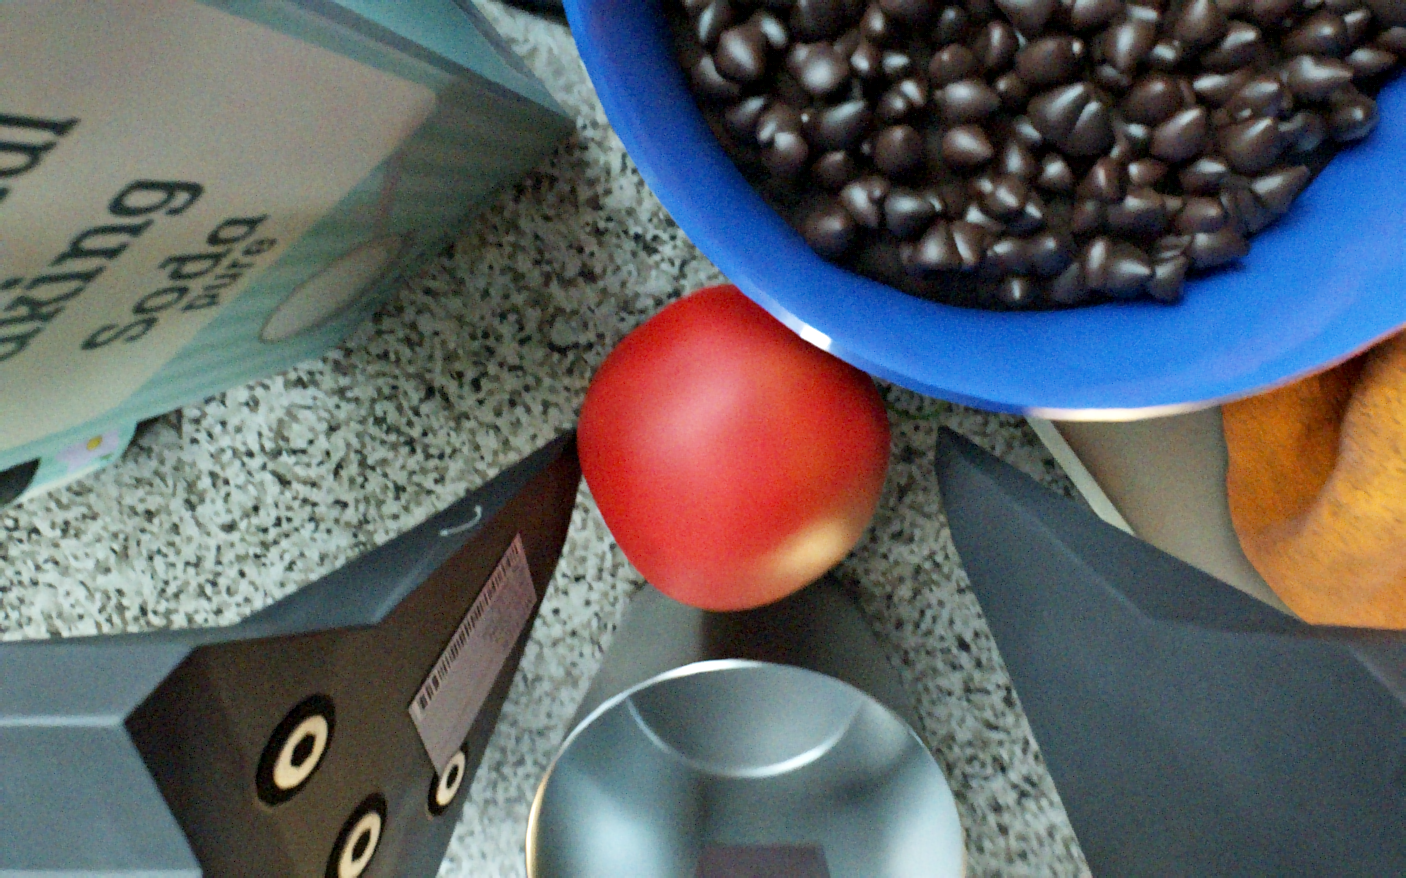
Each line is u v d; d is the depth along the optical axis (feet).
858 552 0.543
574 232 0.503
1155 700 0.215
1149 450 0.508
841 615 0.458
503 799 0.579
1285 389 0.447
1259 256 0.345
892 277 0.361
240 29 0.178
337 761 0.205
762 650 0.377
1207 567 0.523
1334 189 0.343
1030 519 0.285
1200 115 0.306
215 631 0.195
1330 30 0.305
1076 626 0.256
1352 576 0.411
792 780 0.555
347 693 0.208
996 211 0.327
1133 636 0.224
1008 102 0.325
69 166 0.176
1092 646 0.247
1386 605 0.484
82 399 0.290
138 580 0.548
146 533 0.542
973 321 0.350
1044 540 0.275
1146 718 0.220
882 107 0.331
